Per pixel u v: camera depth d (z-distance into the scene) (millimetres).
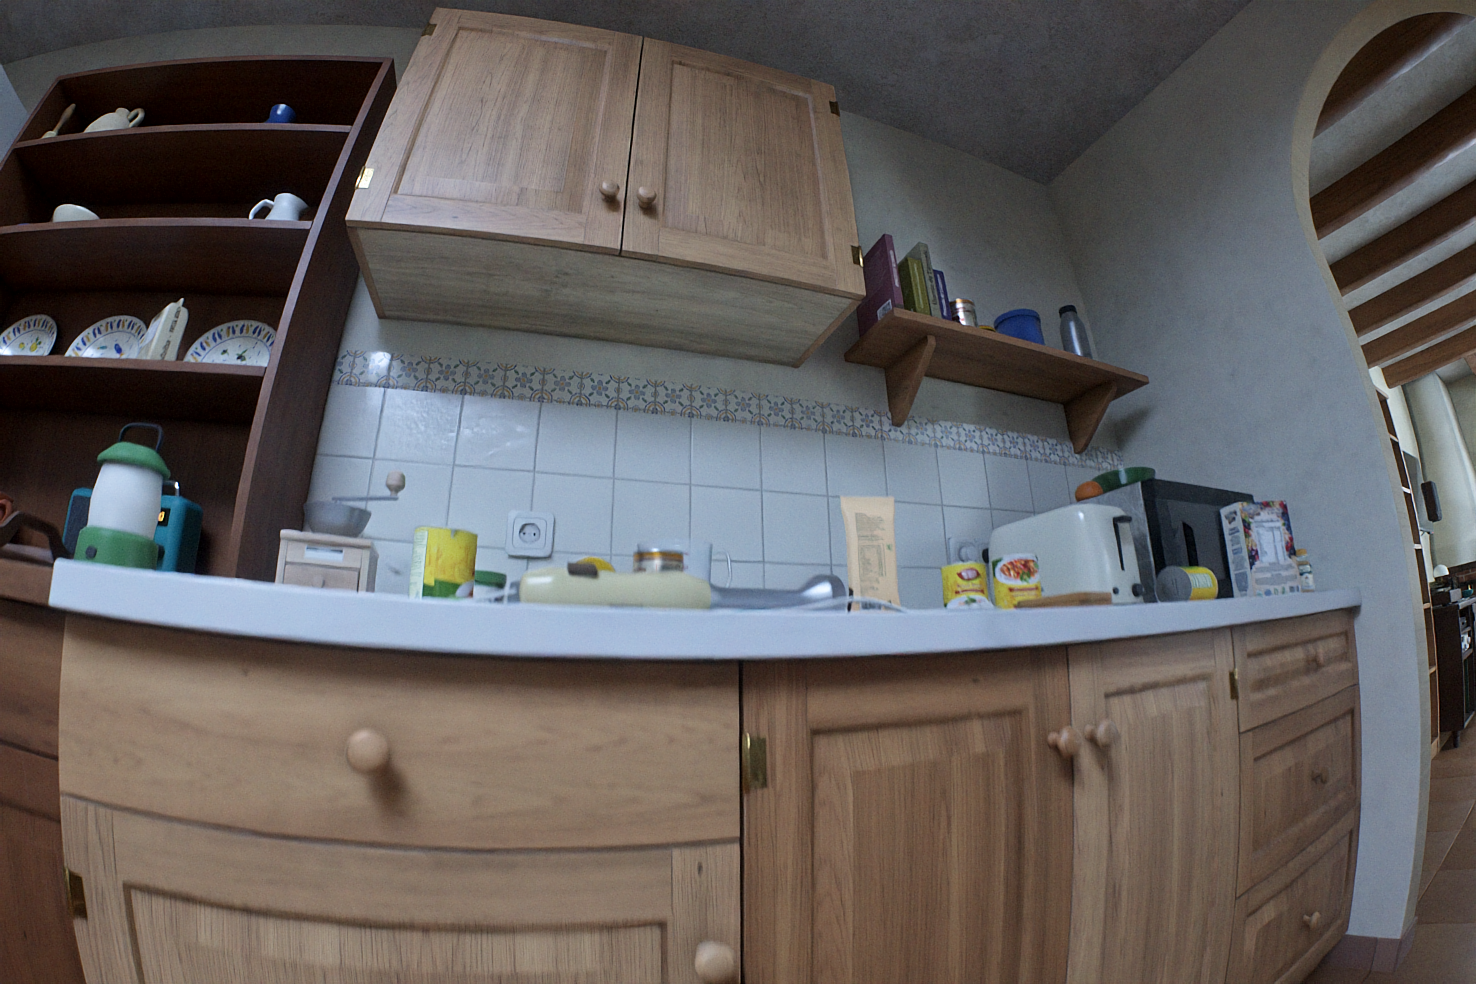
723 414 1261
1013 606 858
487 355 1151
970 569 930
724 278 1028
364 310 1097
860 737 542
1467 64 845
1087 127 1649
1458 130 1070
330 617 409
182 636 384
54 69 943
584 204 956
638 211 978
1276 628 799
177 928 314
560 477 1123
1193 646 712
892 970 478
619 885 438
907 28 1390
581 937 422
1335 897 724
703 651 489
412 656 442
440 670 446
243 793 369
